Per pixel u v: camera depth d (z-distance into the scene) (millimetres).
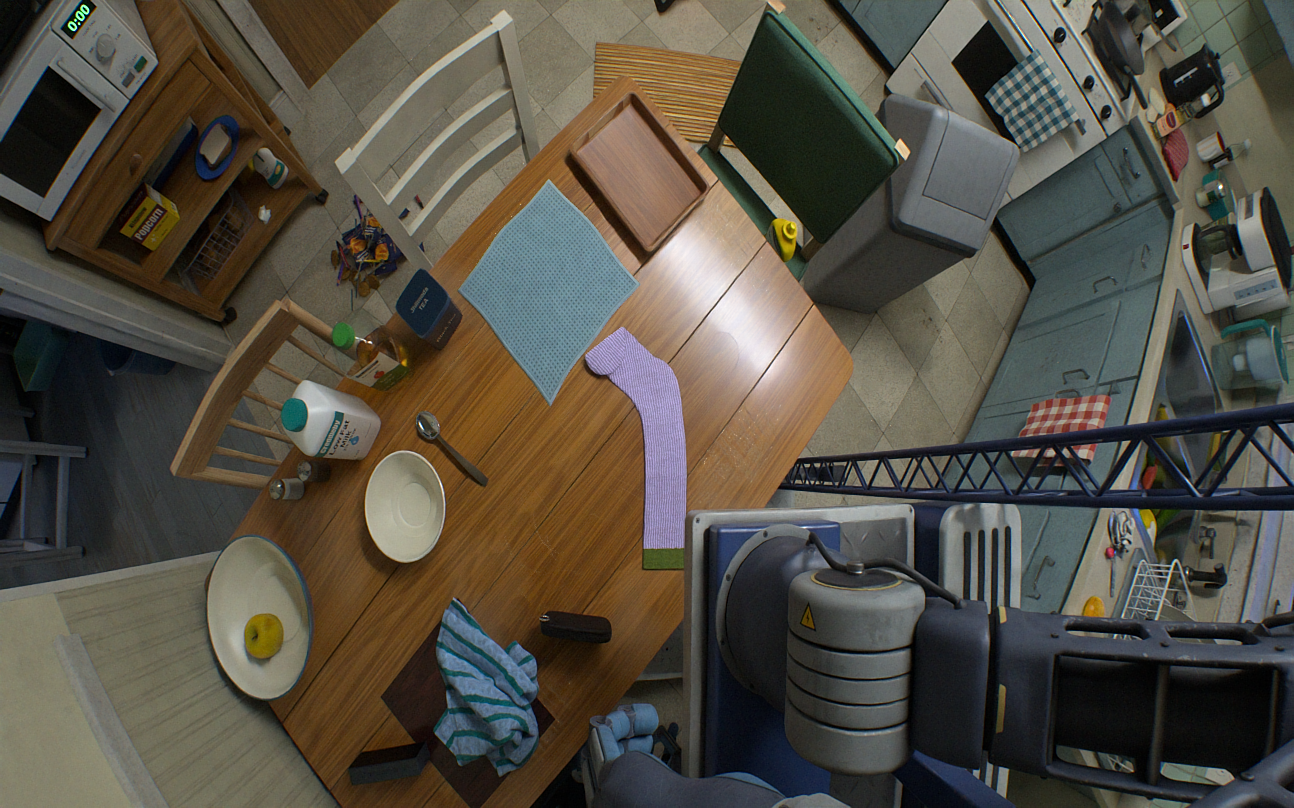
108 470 1344
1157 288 1085
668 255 950
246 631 698
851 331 1813
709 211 972
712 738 465
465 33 1733
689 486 909
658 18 1852
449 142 865
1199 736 143
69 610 456
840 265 1493
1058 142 1375
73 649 428
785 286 978
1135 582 872
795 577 366
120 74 680
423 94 736
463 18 1740
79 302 811
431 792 782
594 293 922
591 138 945
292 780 711
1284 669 110
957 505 508
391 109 707
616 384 906
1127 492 343
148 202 970
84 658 440
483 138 1697
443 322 809
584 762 217
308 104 1609
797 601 330
